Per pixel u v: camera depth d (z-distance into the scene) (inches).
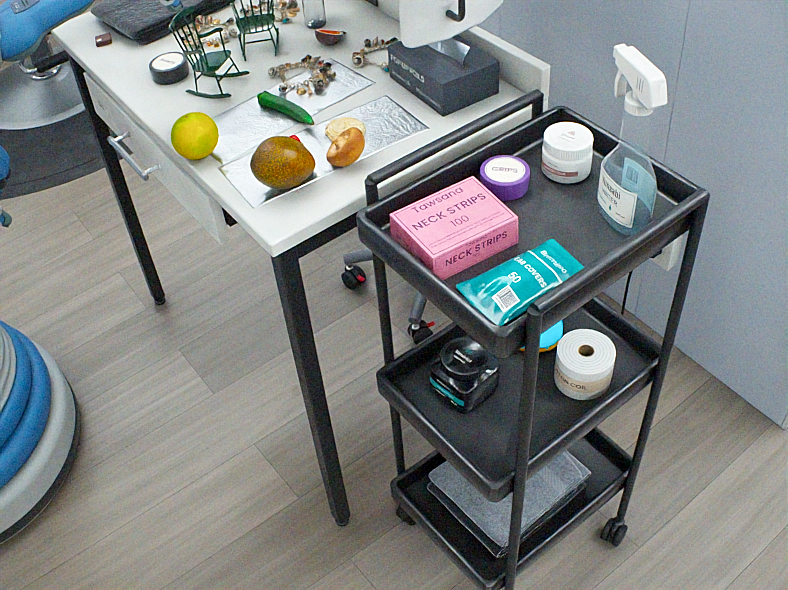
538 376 53.23
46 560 66.59
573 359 50.71
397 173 43.75
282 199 46.94
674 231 42.24
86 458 73.57
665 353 49.63
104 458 73.51
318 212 46.00
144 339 83.07
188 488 71.08
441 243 40.85
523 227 43.96
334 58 57.04
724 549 64.28
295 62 57.01
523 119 52.04
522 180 44.86
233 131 51.76
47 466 68.56
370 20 60.52
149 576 65.46
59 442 70.14
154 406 77.29
